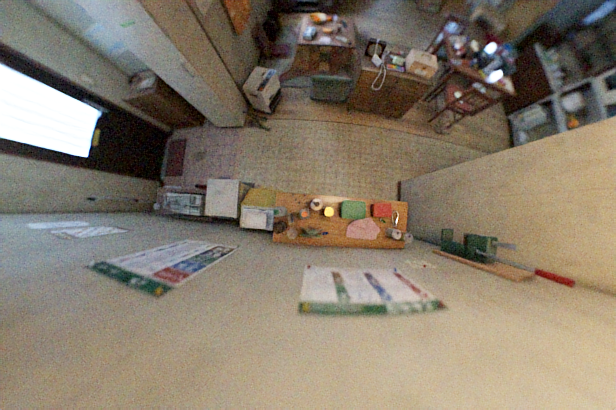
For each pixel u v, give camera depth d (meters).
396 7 1.921
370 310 0.317
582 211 0.238
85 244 0.373
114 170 1.170
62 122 0.635
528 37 1.511
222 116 1.558
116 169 1.204
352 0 1.942
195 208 1.308
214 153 1.860
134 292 0.246
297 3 1.884
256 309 0.302
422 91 1.220
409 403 0.108
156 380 0.106
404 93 1.312
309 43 1.502
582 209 0.238
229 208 1.226
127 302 0.210
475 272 0.482
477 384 0.106
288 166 1.831
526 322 0.174
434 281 0.449
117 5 0.321
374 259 0.727
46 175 0.563
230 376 0.141
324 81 1.324
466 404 0.088
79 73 0.624
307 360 0.185
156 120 1.576
